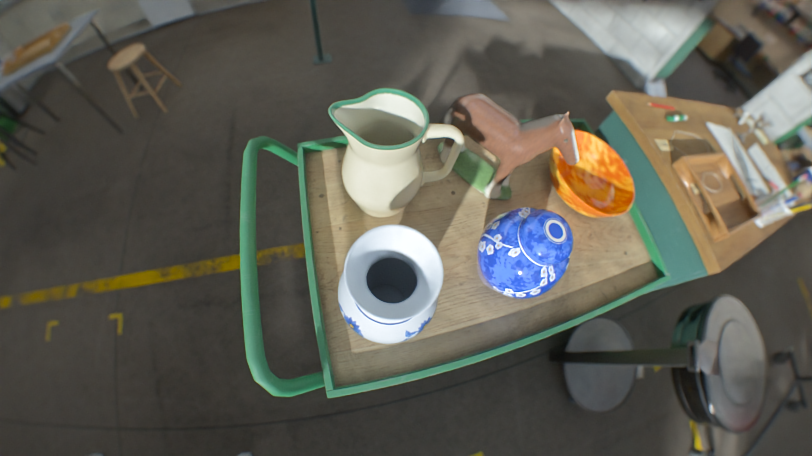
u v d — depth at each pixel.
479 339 0.447
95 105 1.235
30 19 1.348
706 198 0.441
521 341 0.425
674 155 0.534
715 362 0.465
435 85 1.852
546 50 2.287
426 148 0.606
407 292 0.421
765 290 1.388
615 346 1.118
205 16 2.240
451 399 1.063
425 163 0.588
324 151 0.583
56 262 1.101
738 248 0.436
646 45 1.989
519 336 0.452
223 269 1.213
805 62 0.782
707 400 0.433
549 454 0.964
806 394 0.996
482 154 0.613
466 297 0.476
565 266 0.357
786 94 0.969
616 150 0.654
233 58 1.893
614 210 0.521
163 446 0.844
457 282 0.486
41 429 0.724
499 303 0.475
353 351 0.426
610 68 2.347
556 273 0.350
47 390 0.815
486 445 0.983
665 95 2.327
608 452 0.957
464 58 2.044
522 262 0.351
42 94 1.727
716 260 0.415
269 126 1.593
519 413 1.044
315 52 1.947
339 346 0.427
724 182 0.518
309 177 0.553
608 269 0.518
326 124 1.622
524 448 0.978
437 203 0.549
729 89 3.021
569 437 0.996
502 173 0.488
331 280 0.471
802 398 0.873
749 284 1.399
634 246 0.547
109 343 0.988
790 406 0.948
